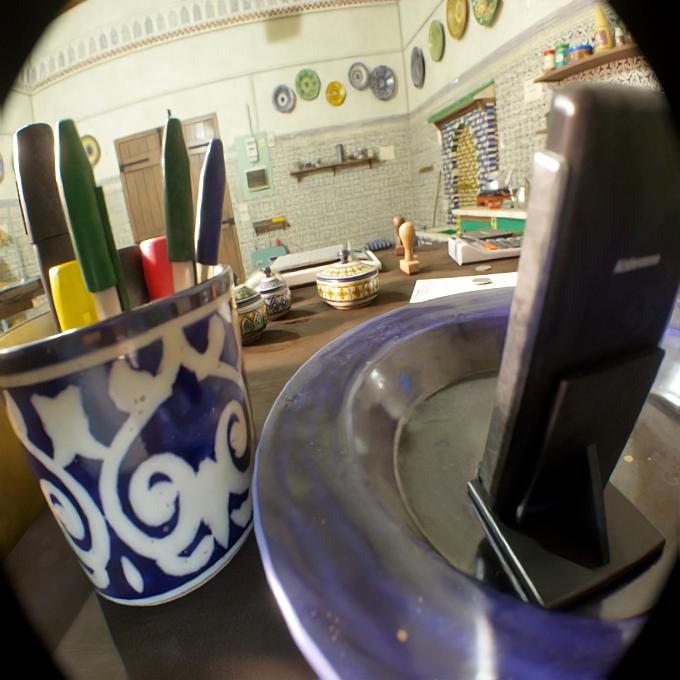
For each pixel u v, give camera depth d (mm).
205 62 4226
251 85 4373
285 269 647
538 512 117
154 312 110
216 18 4083
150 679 109
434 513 139
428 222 4742
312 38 4344
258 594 136
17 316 3533
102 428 107
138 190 4492
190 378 124
